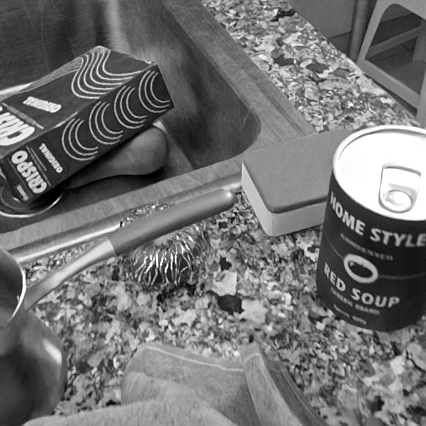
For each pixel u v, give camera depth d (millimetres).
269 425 330
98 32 911
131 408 289
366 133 389
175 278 425
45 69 913
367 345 410
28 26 865
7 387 346
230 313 430
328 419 376
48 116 698
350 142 385
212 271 456
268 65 636
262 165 478
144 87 714
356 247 370
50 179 684
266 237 477
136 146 735
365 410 380
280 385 371
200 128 727
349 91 602
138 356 397
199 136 738
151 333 421
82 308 436
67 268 354
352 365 401
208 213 368
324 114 579
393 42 2079
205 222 489
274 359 405
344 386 391
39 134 661
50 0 856
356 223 358
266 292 441
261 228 483
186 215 363
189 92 728
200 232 439
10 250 471
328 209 385
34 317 371
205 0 731
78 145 690
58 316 432
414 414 377
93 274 457
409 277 375
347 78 617
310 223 477
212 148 708
